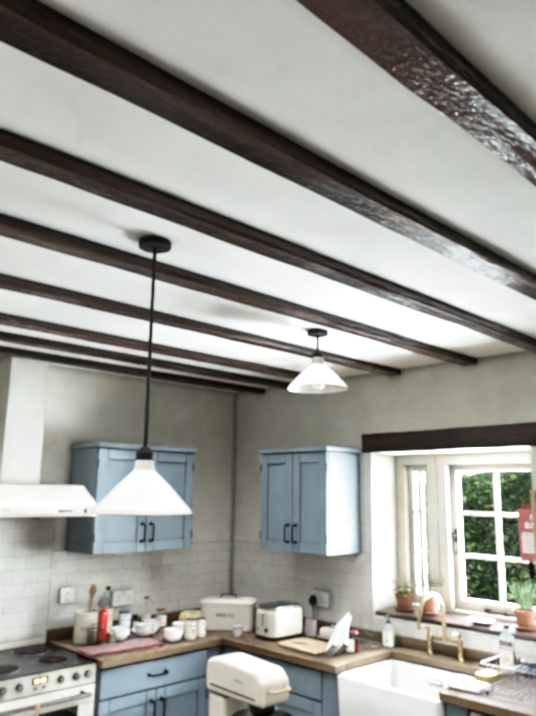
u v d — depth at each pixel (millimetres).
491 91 1223
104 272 2327
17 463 3656
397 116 1344
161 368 3946
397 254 2119
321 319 2792
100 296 2615
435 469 4082
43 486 3574
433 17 1063
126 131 1412
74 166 1521
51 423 4024
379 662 3575
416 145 1455
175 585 4491
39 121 1377
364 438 4185
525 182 1621
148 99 1235
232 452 5029
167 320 2845
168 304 2716
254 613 4256
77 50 1100
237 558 4834
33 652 3531
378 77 1218
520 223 1866
